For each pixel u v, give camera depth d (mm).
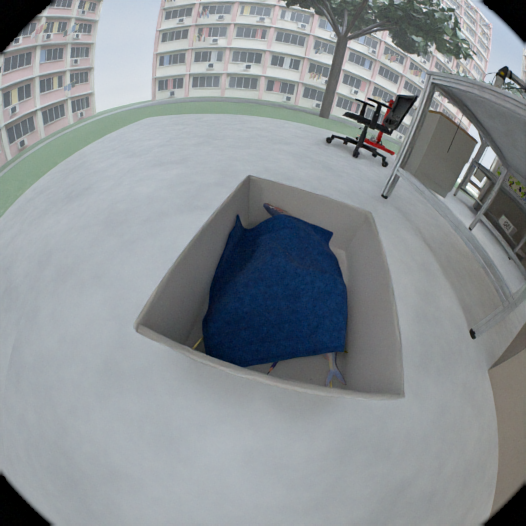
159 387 269
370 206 864
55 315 280
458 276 639
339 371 305
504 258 1171
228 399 282
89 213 537
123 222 529
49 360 209
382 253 362
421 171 1622
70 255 402
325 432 255
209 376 304
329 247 558
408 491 129
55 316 279
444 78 337
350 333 372
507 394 184
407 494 123
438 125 1170
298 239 484
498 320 311
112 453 151
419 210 1043
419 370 344
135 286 393
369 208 845
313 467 206
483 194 2142
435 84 419
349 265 507
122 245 466
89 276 377
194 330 345
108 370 257
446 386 307
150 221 549
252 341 342
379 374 235
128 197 627
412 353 376
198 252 323
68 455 95
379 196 996
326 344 321
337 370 307
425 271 605
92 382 229
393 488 147
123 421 204
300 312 383
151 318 220
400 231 764
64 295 321
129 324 332
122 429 193
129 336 316
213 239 372
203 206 635
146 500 105
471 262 776
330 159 1312
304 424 265
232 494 158
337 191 897
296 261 454
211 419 252
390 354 233
